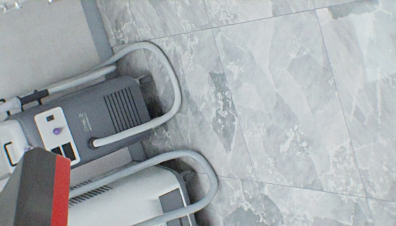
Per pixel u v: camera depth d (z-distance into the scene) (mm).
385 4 1985
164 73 3196
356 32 2115
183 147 3287
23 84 3383
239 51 2651
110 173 3391
